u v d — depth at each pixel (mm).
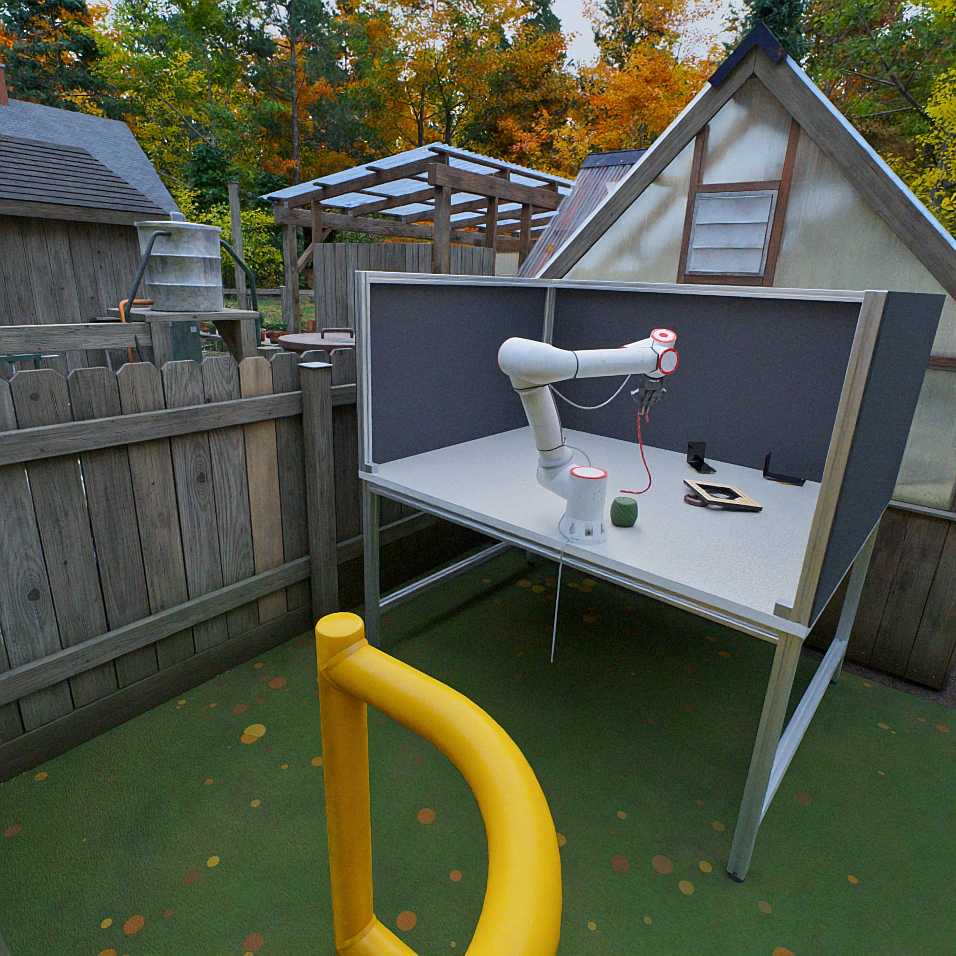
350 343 2921
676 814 1962
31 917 1578
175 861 1741
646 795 2031
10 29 34347
